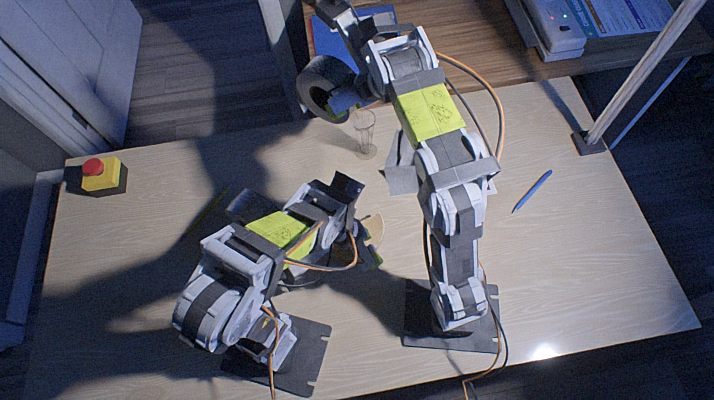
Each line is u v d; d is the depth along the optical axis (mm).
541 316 804
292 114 1853
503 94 1052
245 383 770
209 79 2156
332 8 654
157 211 939
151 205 947
